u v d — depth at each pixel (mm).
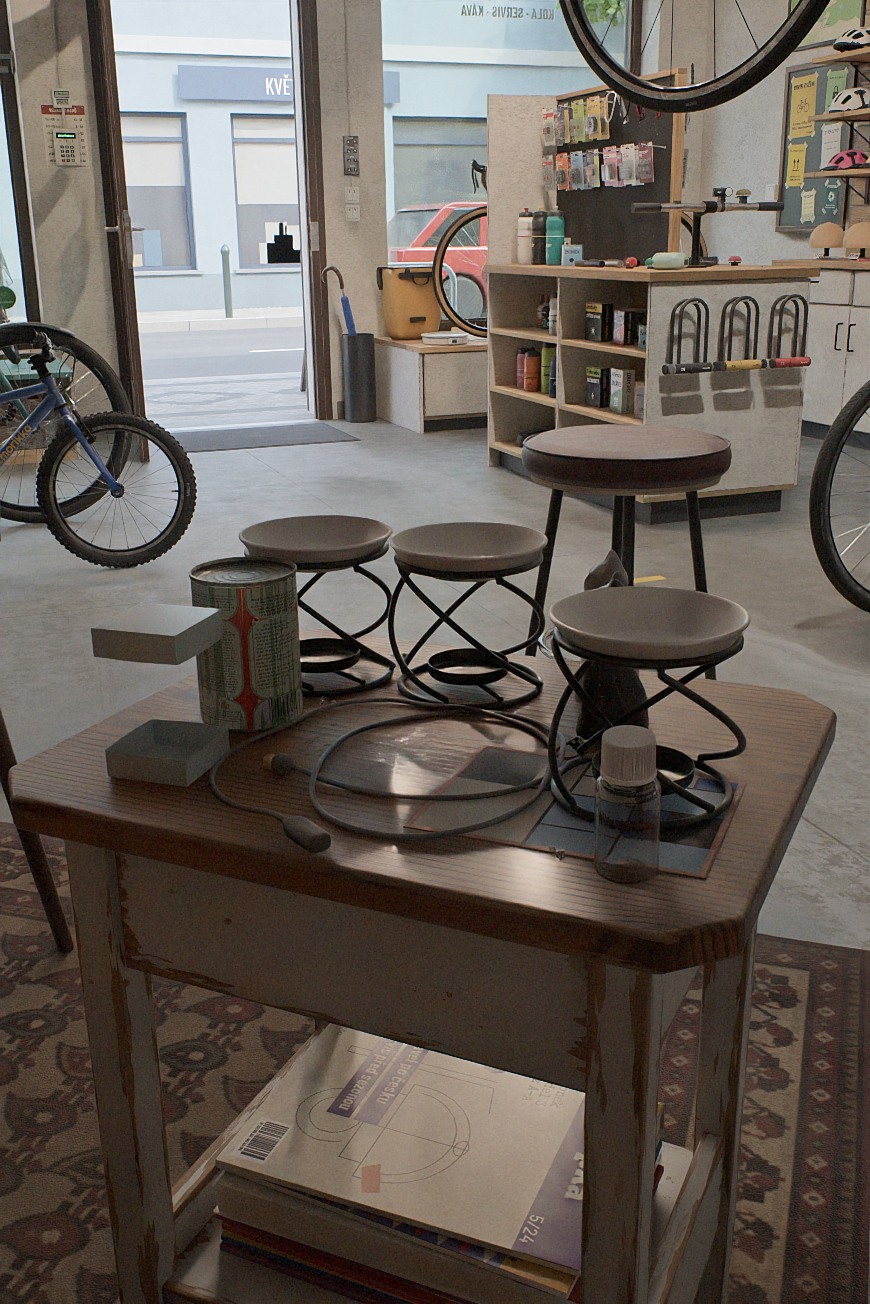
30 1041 1675
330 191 6928
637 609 803
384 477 5537
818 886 2048
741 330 4439
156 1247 932
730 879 684
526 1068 737
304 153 6838
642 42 7518
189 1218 984
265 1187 938
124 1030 864
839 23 6373
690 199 7712
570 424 5073
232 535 4509
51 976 1822
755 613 3503
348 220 6999
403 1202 905
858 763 2515
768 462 4639
